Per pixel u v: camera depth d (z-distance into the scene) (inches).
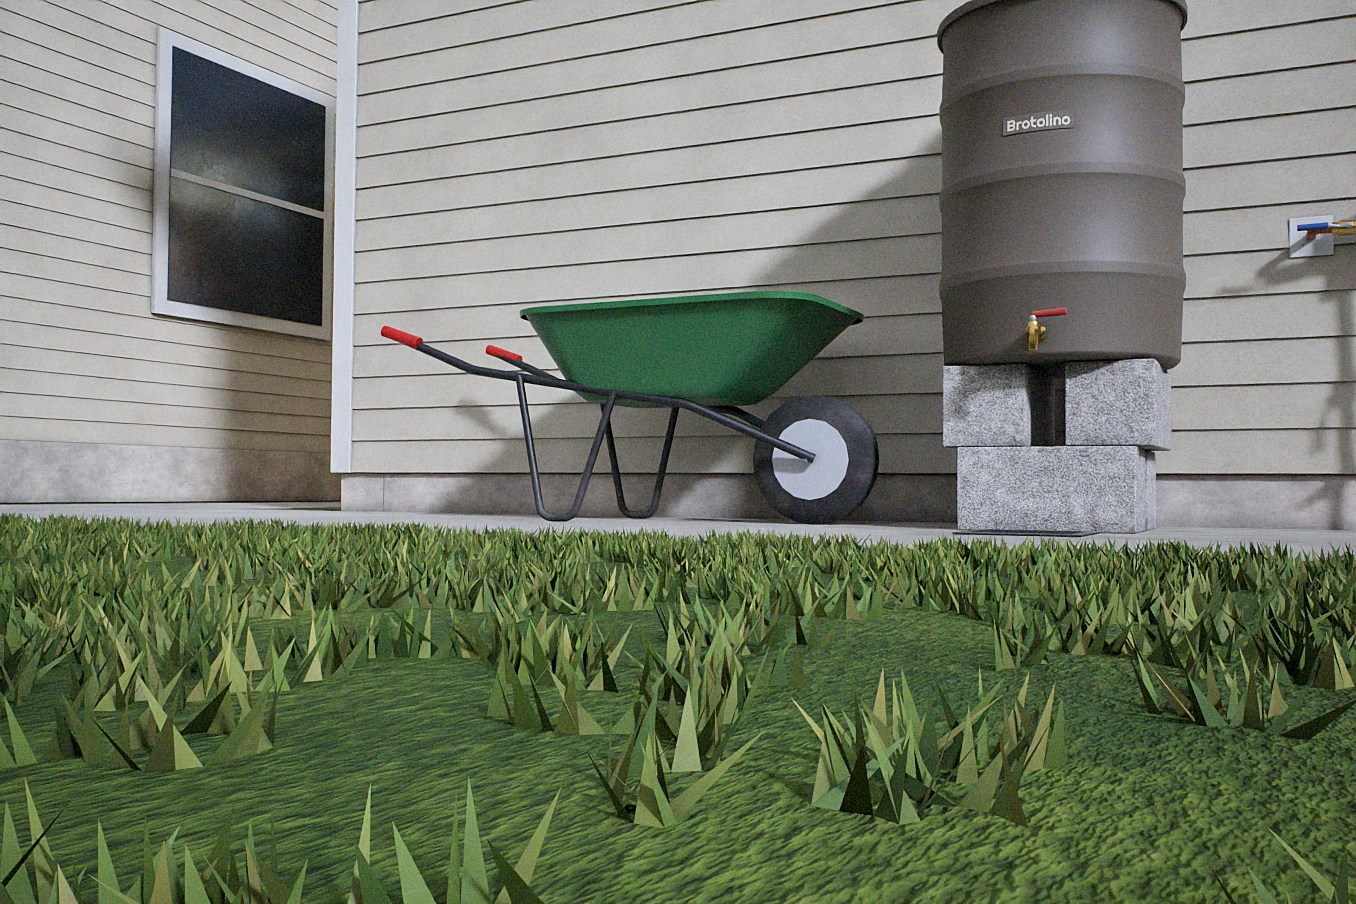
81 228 250.26
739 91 152.43
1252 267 126.33
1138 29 109.66
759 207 150.70
